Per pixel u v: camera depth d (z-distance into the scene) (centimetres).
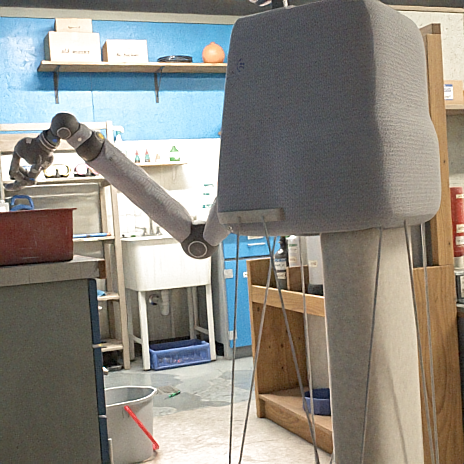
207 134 552.3
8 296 149.3
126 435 297.3
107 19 524.4
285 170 149.6
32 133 502.4
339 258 150.8
